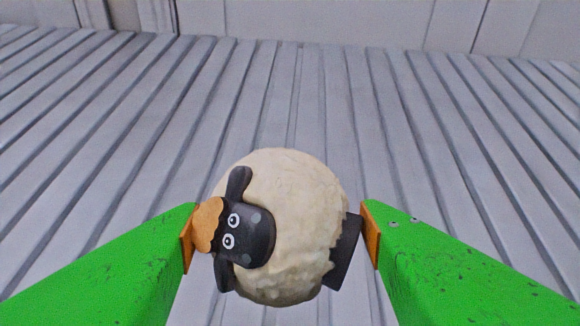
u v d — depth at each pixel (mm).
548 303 83
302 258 119
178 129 420
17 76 505
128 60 567
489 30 722
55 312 80
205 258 283
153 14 721
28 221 302
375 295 278
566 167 400
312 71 563
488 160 416
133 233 116
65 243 287
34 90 476
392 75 595
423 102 501
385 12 719
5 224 300
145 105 469
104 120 442
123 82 505
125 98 470
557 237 317
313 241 120
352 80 545
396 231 117
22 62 543
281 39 762
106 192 334
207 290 261
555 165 410
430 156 403
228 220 122
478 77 578
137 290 88
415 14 718
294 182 123
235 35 762
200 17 737
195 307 251
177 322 242
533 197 358
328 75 554
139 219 311
